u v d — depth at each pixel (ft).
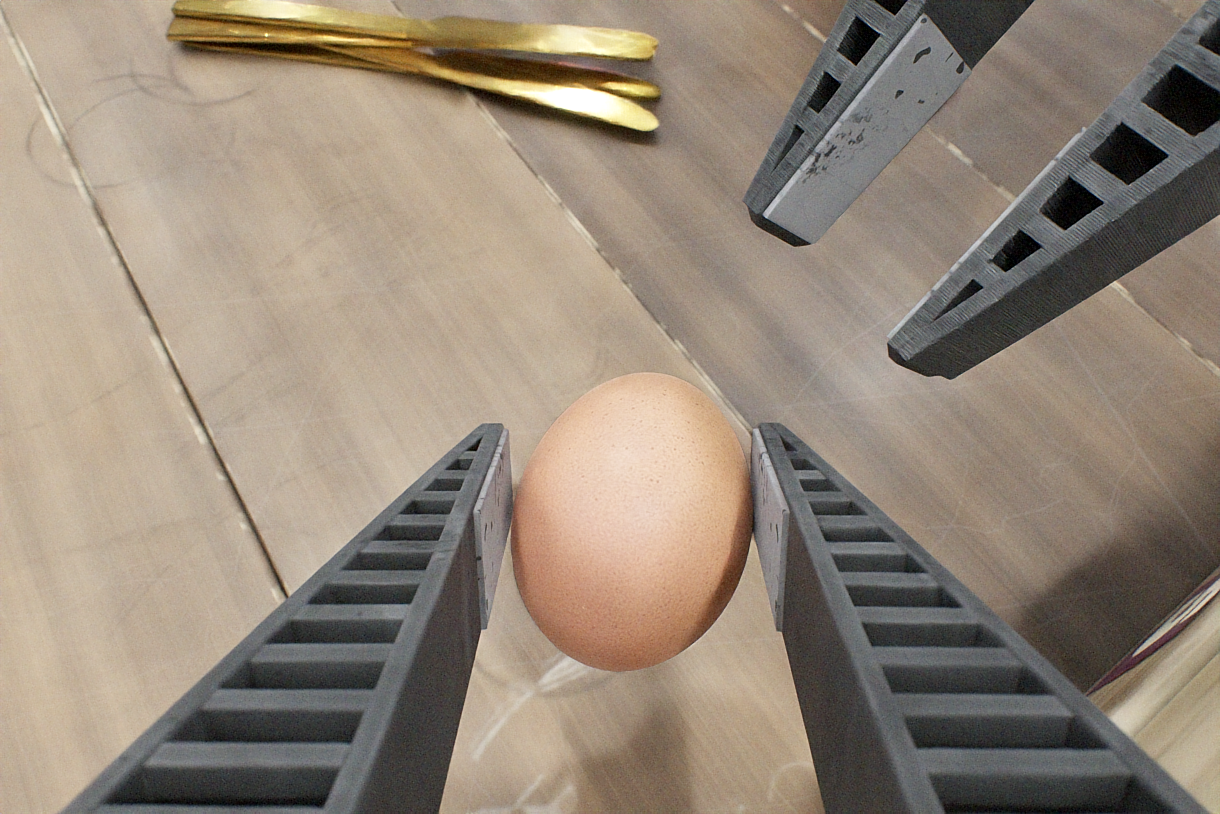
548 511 0.530
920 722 0.315
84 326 1.015
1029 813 0.292
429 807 0.372
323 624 0.374
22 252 1.070
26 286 1.043
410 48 1.237
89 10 1.307
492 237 1.093
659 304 1.043
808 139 0.496
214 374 0.984
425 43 1.228
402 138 1.179
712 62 1.265
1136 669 0.661
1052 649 0.836
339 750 0.299
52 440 0.939
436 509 0.480
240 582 0.861
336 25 1.227
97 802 0.277
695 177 1.150
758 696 0.810
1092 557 0.884
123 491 0.909
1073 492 0.921
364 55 1.230
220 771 0.294
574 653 0.549
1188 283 1.066
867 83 0.481
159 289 1.043
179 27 1.242
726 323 1.029
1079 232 0.409
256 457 0.931
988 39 0.509
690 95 1.229
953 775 0.287
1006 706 0.316
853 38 0.493
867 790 0.318
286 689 0.329
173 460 0.928
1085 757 0.292
